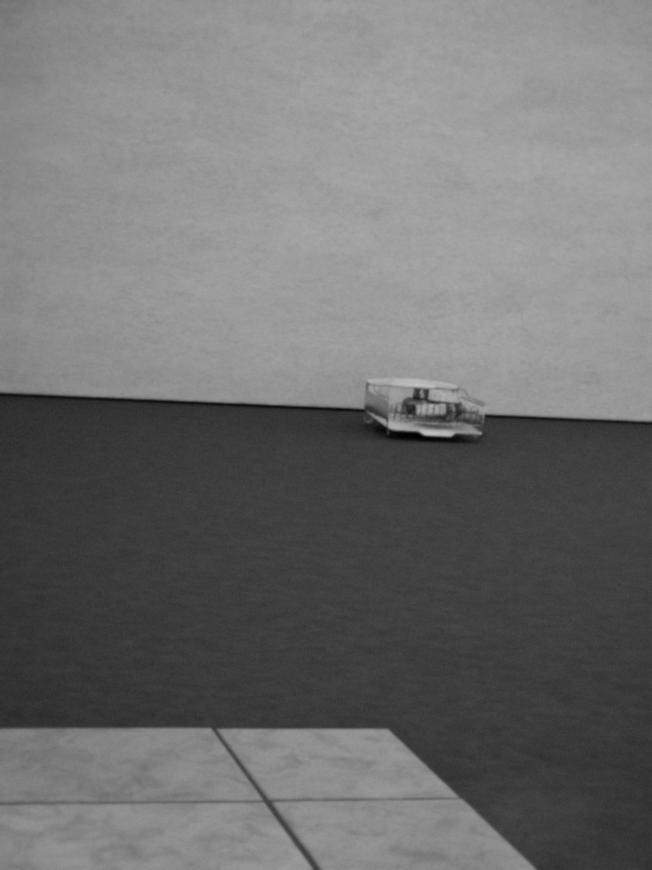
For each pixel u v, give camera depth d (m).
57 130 7.801
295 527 5.296
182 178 7.958
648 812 2.985
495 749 3.269
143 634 3.910
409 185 8.214
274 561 4.786
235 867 2.575
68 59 7.774
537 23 8.265
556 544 5.336
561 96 8.337
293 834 2.728
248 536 5.105
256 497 5.763
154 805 2.805
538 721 3.470
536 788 3.066
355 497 5.906
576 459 7.220
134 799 2.822
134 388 8.024
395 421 7.425
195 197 7.983
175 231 7.980
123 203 7.909
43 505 5.346
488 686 3.696
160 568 4.593
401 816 2.837
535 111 8.316
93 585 4.345
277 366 8.171
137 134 7.886
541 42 8.281
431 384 7.824
